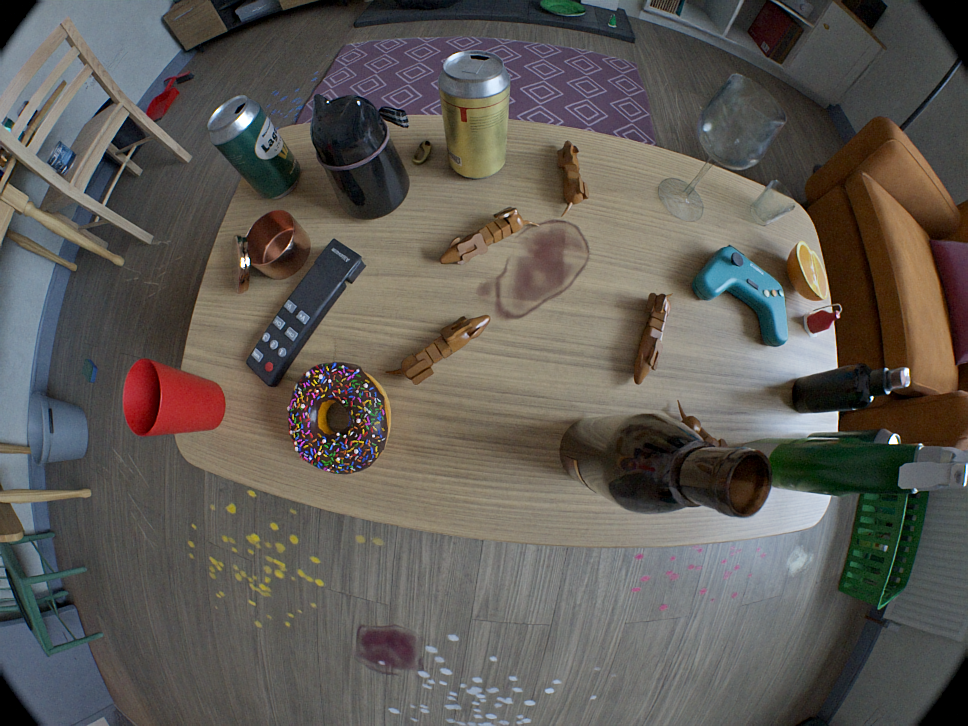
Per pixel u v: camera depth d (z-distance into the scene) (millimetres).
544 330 349
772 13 708
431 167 386
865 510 664
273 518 738
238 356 353
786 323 317
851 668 462
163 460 764
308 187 388
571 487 323
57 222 500
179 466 761
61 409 659
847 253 554
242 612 688
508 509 321
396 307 356
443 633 685
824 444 202
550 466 327
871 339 484
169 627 660
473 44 983
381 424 298
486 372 343
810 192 670
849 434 237
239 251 312
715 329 345
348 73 977
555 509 320
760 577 670
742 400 331
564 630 679
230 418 341
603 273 358
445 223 371
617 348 344
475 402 339
